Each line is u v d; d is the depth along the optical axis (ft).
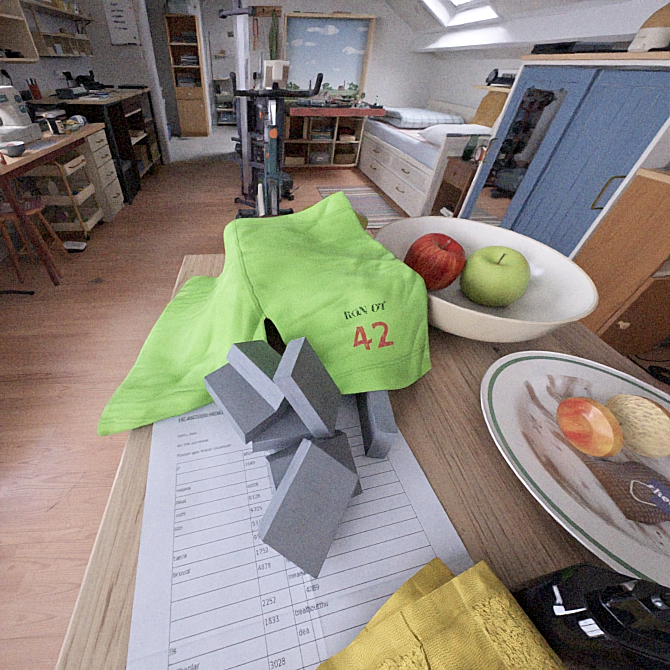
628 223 3.972
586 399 0.768
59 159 7.568
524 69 5.542
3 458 3.589
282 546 0.566
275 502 0.607
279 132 10.901
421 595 0.529
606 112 4.378
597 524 0.630
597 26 5.576
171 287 6.335
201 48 17.151
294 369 0.649
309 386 0.674
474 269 1.177
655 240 3.712
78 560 2.867
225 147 16.700
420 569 0.571
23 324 5.399
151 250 7.557
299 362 0.674
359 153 13.357
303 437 0.736
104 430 0.810
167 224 8.766
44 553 2.905
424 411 0.886
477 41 8.409
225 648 0.522
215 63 20.620
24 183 7.913
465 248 1.445
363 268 0.959
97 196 8.407
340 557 0.620
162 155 13.681
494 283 1.126
